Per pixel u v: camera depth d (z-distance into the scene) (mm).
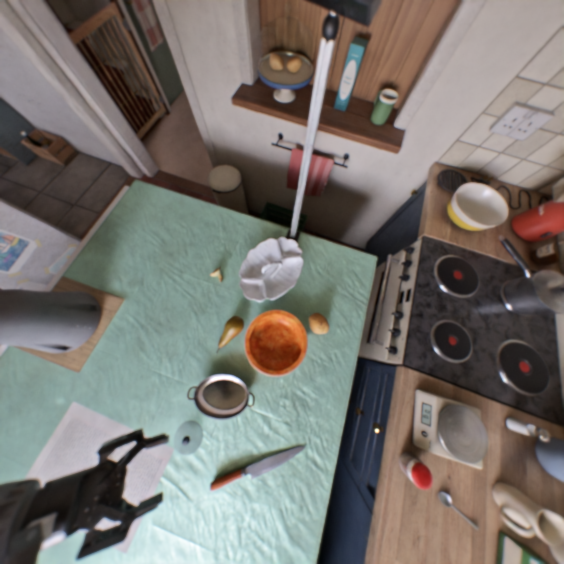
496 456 562
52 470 555
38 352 641
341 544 671
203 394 628
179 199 863
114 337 673
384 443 590
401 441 564
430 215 822
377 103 798
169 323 694
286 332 692
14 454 563
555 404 612
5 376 623
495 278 743
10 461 558
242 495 554
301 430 608
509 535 508
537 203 865
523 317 698
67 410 601
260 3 753
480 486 538
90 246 776
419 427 560
